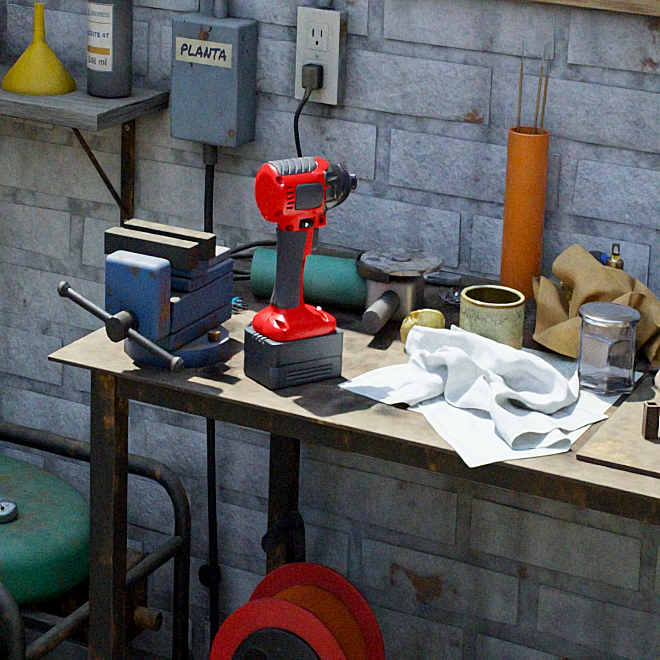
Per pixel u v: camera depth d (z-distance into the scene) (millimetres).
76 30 3072
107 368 2352
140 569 2882
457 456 2204
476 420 2238
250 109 2931
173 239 2325
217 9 2912
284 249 2304
